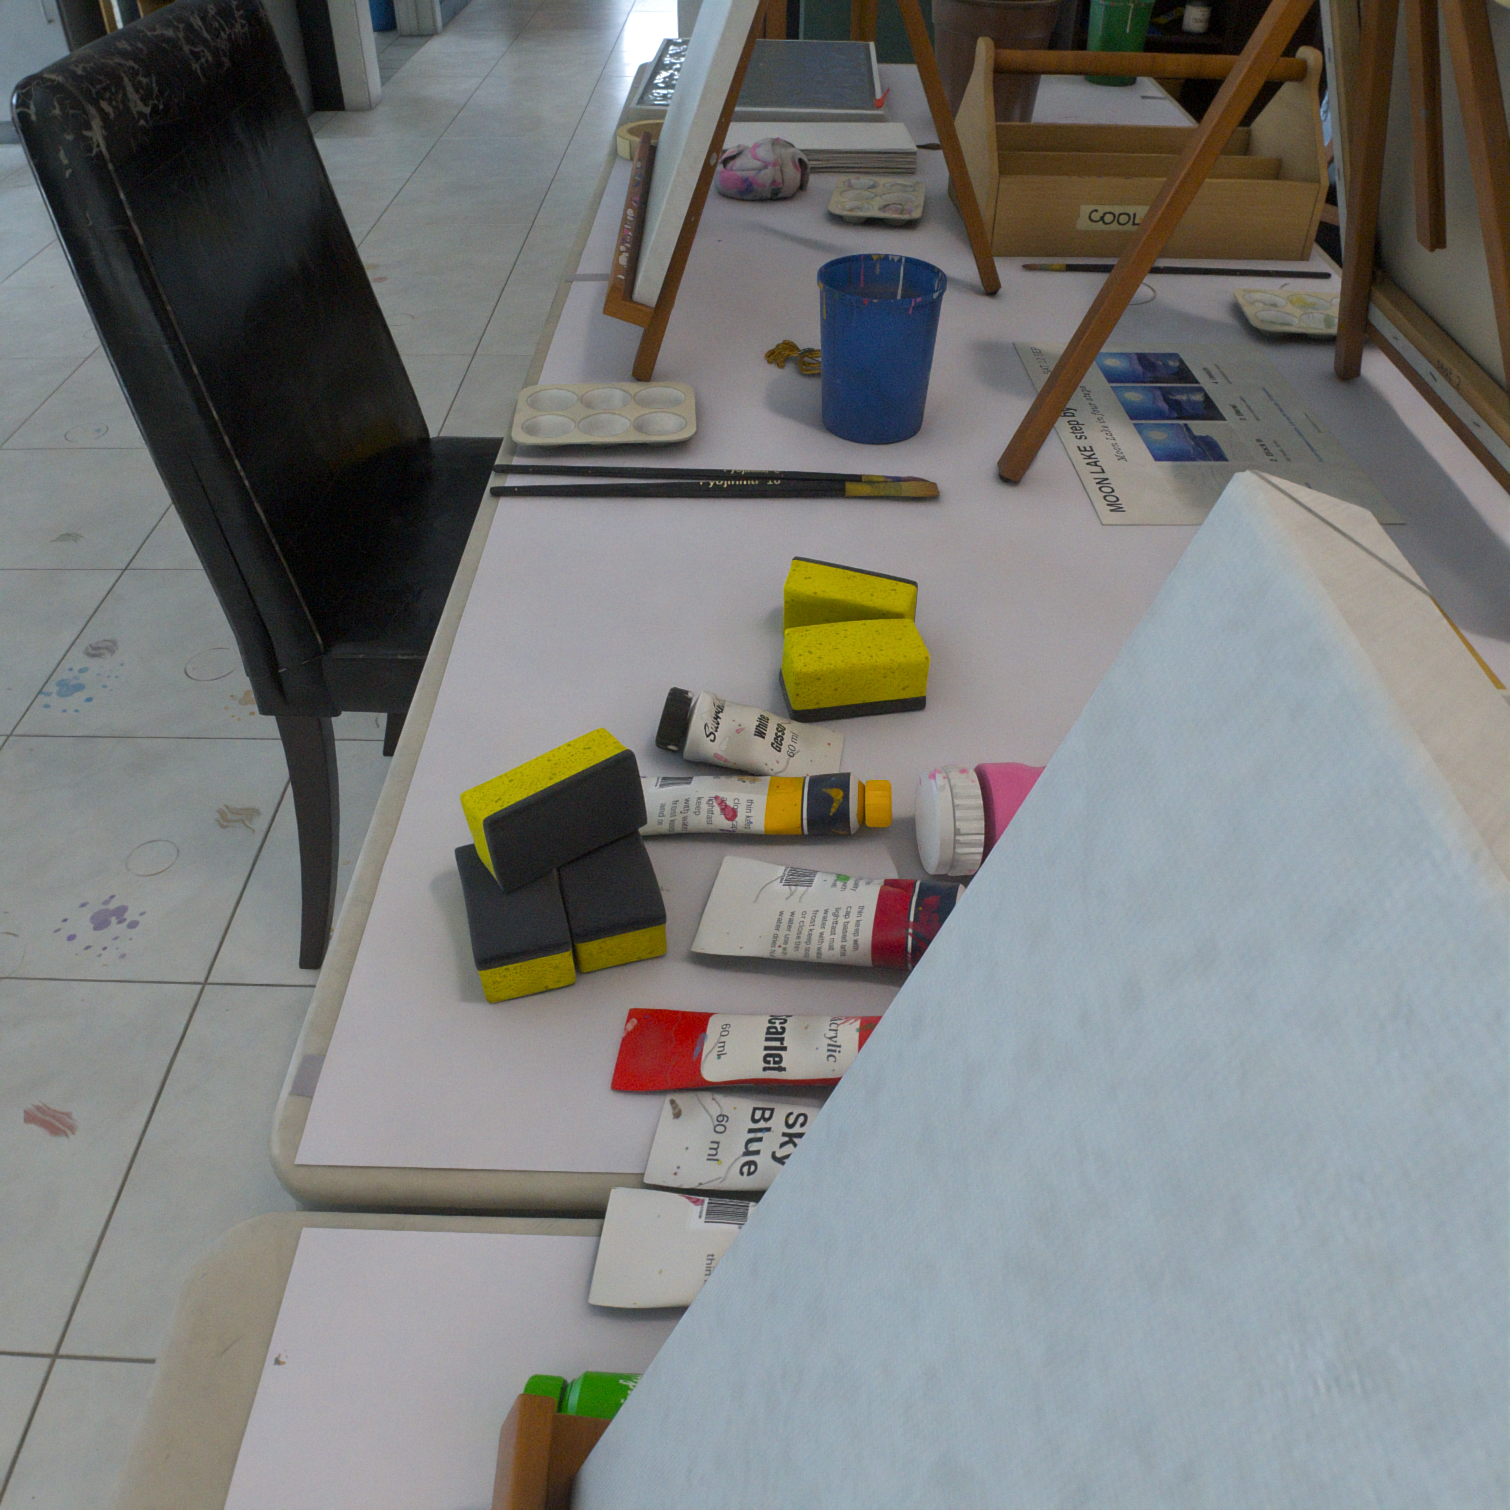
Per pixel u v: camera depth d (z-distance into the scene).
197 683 1.901
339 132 4.227
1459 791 0.099
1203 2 3.895
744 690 0.695
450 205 3.618
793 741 0.645
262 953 1.505
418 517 1.333
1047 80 1.785
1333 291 1.169
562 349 1.037
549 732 0.666
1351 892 0.104
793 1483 0.184
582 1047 0.516
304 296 1.201
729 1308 0.233
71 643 1.978
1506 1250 0.081
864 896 0.541
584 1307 0.429
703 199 0.945
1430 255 0.837
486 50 5.192
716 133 0.930
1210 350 1.052
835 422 0.916
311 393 1.195
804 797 0.598
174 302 0.987
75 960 1.491
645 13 5.804
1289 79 1.203
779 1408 0.197
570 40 5.340
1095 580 0.782
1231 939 0.118
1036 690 0.698
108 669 1.926
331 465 1.221
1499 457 0.775
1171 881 0.130
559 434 0.916
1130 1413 0.114
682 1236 0.436
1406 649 0.116
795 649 0.665
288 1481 0.383
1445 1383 0.083
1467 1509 0.078
